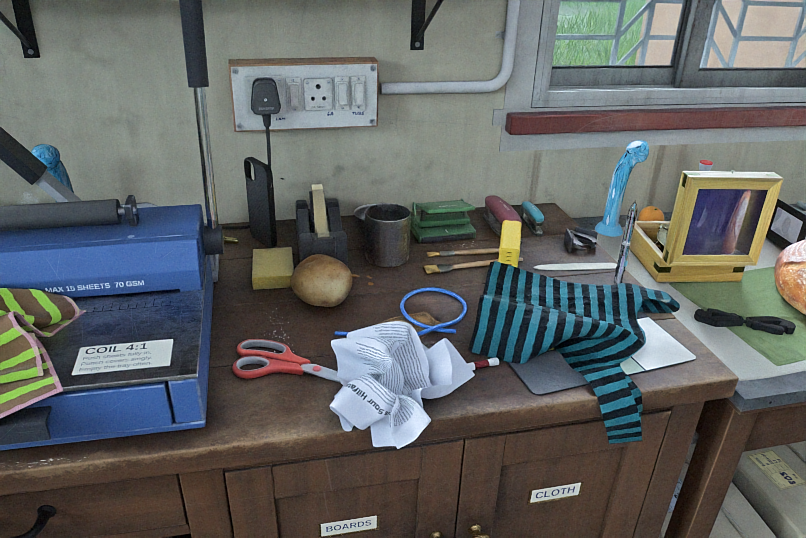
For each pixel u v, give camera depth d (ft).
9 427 2.086
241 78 3.488
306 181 4.006
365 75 3.625
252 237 3.843
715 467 3.222
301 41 3.605
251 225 3.808
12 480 2.222
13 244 2.622
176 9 3.390
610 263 3.663
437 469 2.762
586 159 4.358
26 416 2.127
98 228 2.773
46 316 2.439
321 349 2.887
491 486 2.891
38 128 3.519
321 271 3.058
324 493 2.723
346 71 3.591
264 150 3.856
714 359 2.901
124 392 2.216
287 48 3.607
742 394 2.894
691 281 3.771
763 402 2.903
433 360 2.641
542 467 2.944
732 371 2.828
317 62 3.547
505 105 4.040
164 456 2.313
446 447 2.710
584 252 3.797
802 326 3.394
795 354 3.168
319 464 2.603
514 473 2.922
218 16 3.451
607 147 4.349
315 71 3.555
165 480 2.471
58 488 2.381
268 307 3.177
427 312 3.179
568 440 2.856
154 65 3.498
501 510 3.028
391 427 2.388
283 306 3.189
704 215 3.472
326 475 2.640
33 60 3.353
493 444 2.763
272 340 2.936
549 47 3.917
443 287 3.397
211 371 2.726
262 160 3.883
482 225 4.084
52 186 3.025
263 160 3.884
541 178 4.353
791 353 3.174
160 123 3.651
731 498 4.395
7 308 2.480
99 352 2.339
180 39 3.464
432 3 3.659
